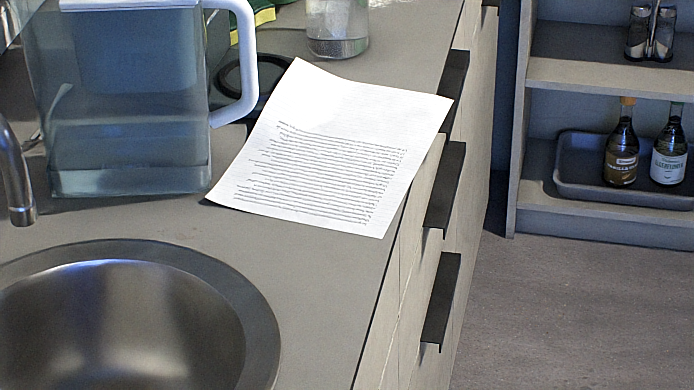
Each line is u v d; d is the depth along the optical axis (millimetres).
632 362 2615
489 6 2383
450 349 2370
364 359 1395
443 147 1908
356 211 1521
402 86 1731
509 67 2964
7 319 1436
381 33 1839
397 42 1819
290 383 1306
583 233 2913
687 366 2603
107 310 1491
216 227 1503
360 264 1448
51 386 1496
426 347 1976
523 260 2867
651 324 2701
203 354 1476
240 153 1615
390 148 1619
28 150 1628
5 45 1814
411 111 1683
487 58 2459
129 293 1479
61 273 1454
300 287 1419
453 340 2409
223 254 1465
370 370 1446
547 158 2990
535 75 2698
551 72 2706
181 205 1536
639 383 2569
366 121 1666
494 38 2564
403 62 1778
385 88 1726
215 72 1723
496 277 2824
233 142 1635
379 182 1565
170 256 1460
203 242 1482
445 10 1888
